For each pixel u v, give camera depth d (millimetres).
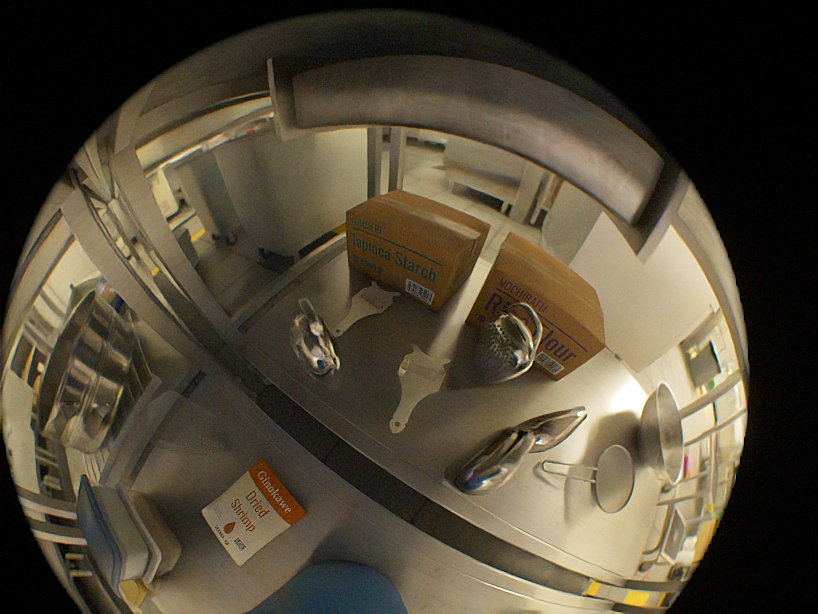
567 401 454
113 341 354
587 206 401
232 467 388
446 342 516
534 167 822
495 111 74
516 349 341
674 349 908
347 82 89
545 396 460
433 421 438
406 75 68
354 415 442
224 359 742
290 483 383
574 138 51
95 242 93
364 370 482
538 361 472
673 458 254
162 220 179
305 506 366
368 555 330
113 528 150
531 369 490
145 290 222
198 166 525
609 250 380
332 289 583
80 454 483
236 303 861
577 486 362
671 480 208
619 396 458
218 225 892
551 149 77
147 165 360
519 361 345
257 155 397
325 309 553
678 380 744
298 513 343
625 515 296
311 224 786
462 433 427
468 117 93
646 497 298
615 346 603
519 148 96
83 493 133
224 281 933
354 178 761
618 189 58
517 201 1141
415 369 483
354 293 577
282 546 329
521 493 370
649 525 243
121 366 387
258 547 306
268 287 593
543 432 309
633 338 506
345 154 618
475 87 58
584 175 75
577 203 489
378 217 433
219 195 755
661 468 233
